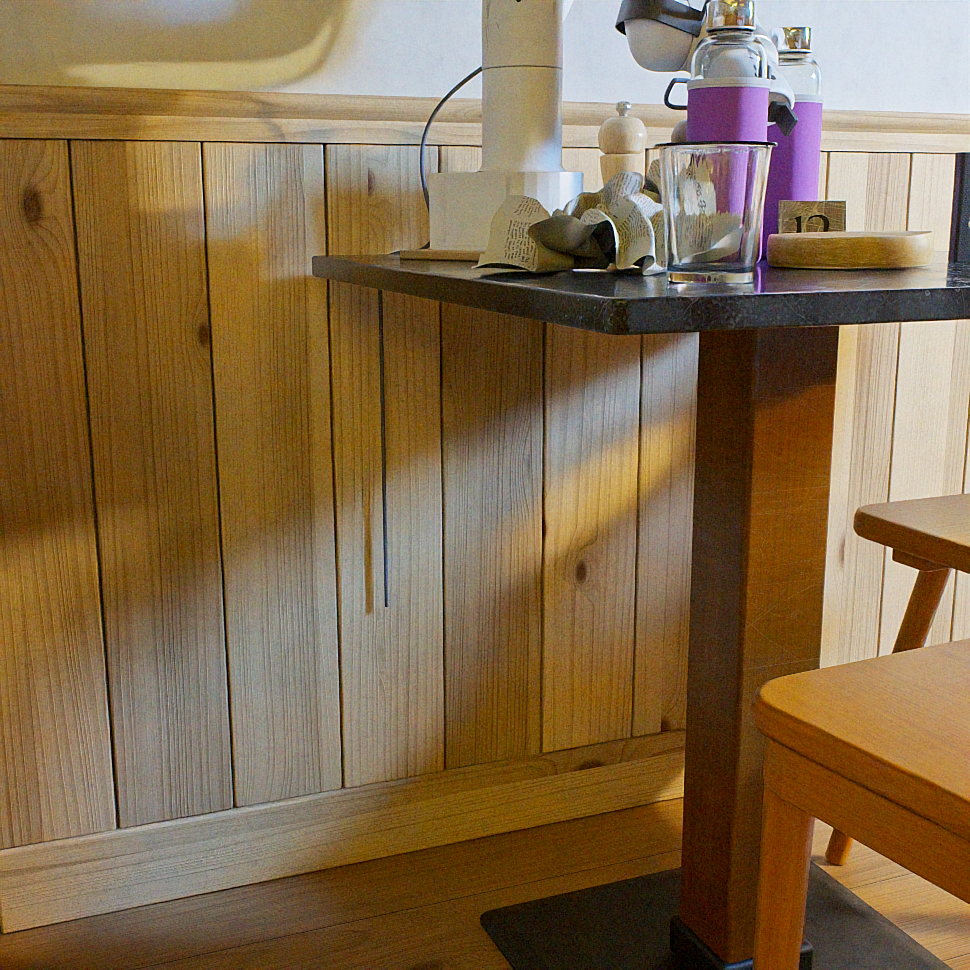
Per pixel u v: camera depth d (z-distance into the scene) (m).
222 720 1.479
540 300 0.826
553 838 1.640
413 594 1.540
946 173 1.717
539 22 1.201
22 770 1.403
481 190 1.226
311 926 1.442
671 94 1.556
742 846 1.243
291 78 1.379
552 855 1.598
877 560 1.806
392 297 1.455
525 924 1.416
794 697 0.914
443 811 1.610
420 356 1.482
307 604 1.491
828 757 0.847
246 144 1.360
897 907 1.478
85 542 1.379
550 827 1.669
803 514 1.190
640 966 1.337
